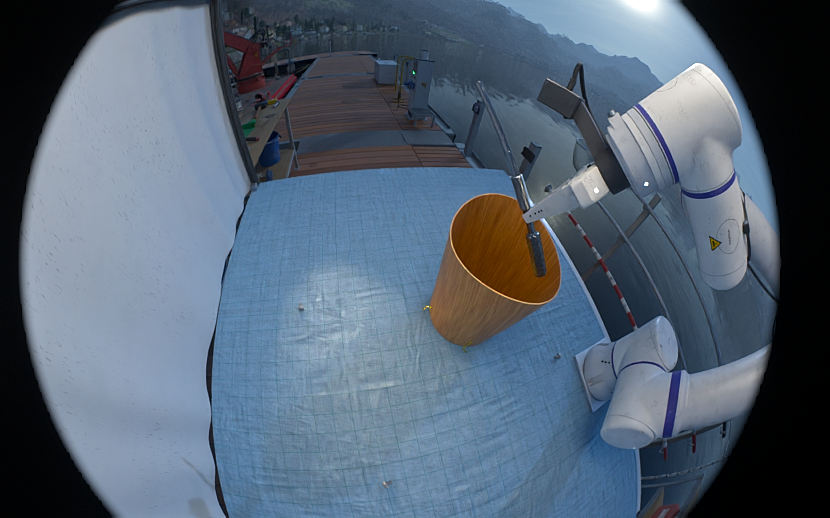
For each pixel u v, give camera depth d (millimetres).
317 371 520
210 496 236
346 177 971
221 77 479
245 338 538
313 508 312
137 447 123
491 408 495
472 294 379
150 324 288
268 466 357
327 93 4188
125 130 177
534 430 453
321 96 4042
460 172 1076
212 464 308
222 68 455
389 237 788
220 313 565
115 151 164
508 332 621
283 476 350
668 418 162
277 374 499
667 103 78
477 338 513
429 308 650
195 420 328
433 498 356
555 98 183
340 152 2568
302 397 477
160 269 335
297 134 2857
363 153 2577
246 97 4452
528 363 567
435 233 818
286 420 437
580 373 536
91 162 104
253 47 3913
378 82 4732
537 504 317
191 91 365
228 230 684
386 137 2868
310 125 3052
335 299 640
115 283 198
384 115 3400
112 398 117
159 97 243
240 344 526
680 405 148
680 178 106
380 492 361
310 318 599
